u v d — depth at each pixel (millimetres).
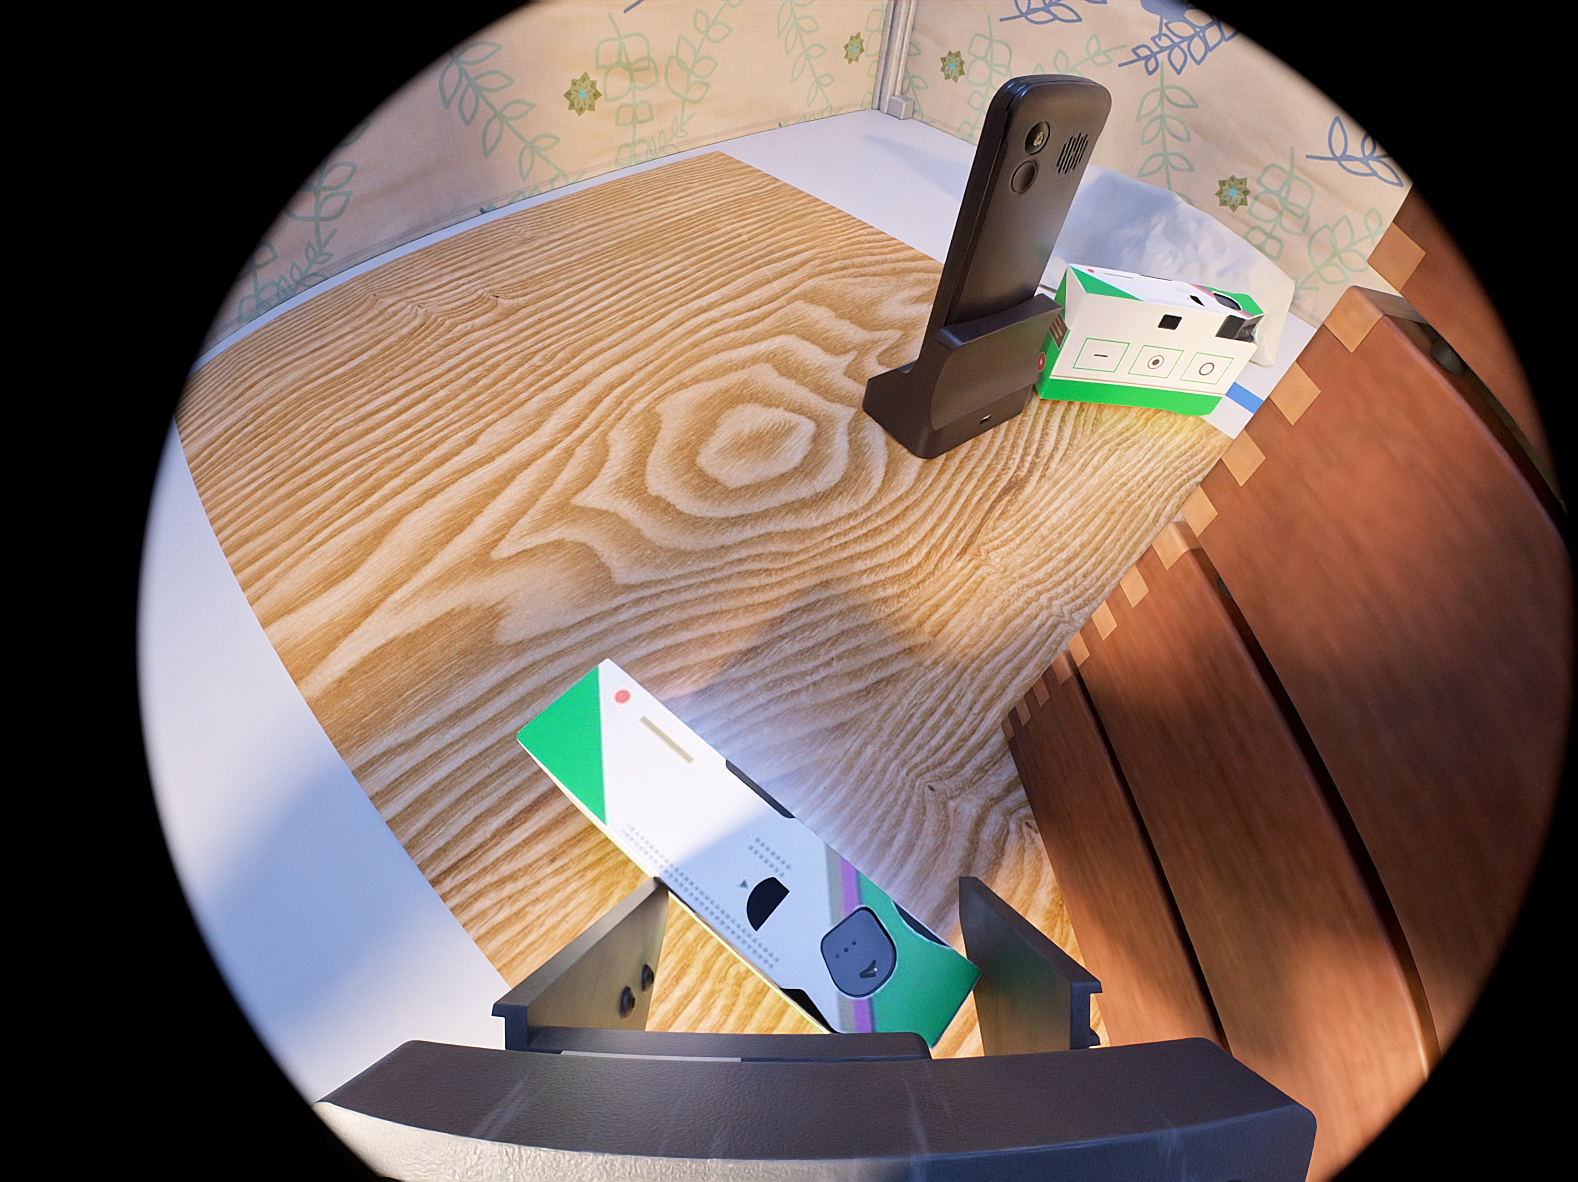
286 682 205
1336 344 92
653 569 251
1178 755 144
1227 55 376
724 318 345
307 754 194
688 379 314
